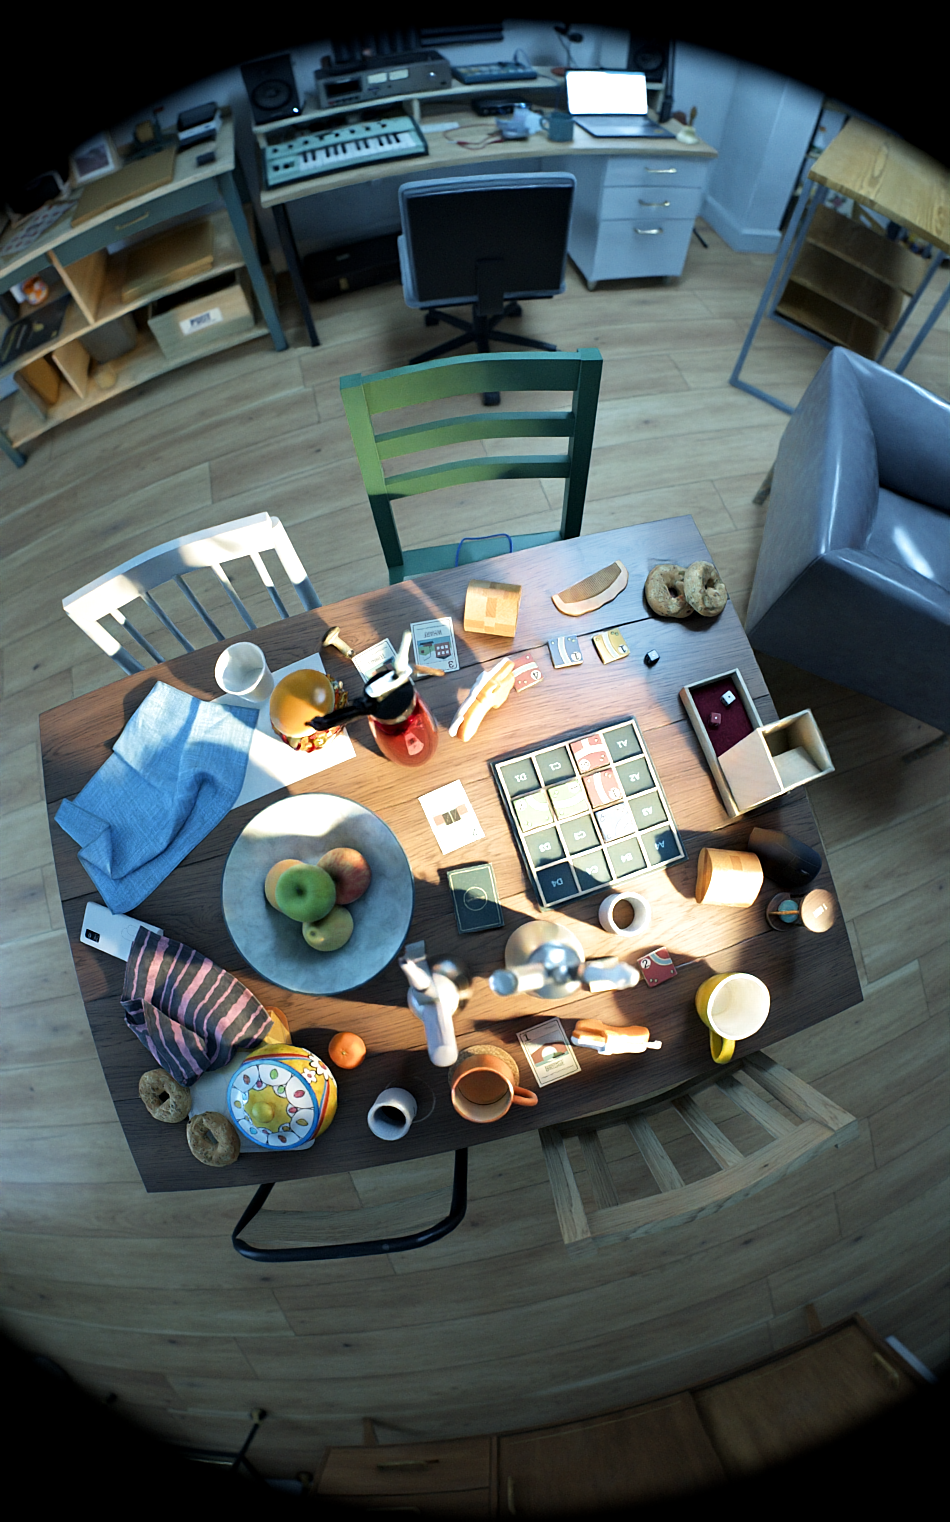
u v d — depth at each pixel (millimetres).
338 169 1320
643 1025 892
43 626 1826
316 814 902
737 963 908
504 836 948
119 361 1935
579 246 1961
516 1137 1530
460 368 894
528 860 931
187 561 940
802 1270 1413
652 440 1942
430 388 925
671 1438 968
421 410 1967
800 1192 1474
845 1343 1109
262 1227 816
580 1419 1143
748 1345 1356
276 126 1263
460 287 1459
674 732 978
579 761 953
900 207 1029
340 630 1012
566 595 1016
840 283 1862
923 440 1210
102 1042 878
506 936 919
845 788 1710
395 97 1275
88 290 1488
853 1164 1485
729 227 2143
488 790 961
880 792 1707
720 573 1841
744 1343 1359
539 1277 1437
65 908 921
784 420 1976
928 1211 1430
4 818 1695
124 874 925
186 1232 1446
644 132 1392
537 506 1884
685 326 2072
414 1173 1507
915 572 1101
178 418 1990
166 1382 1294
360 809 875
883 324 1815
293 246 1971
